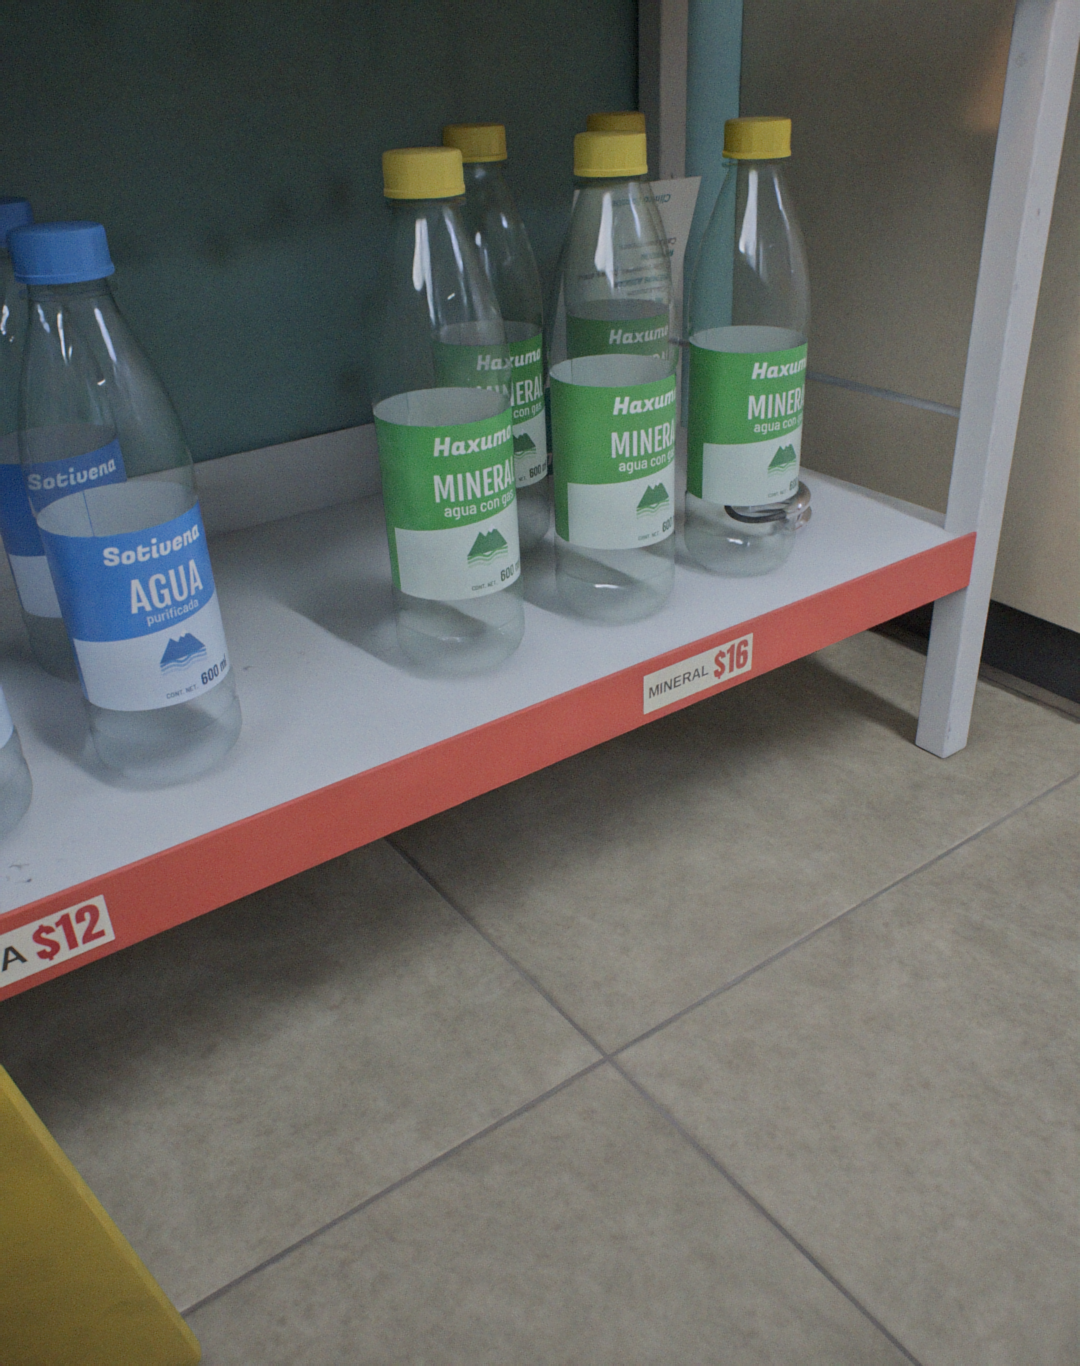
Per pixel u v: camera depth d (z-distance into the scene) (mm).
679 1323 451
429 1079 561
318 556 723
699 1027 584
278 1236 490
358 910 672
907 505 764
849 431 900
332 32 692
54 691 582
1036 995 595
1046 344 744
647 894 675
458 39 740
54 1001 616
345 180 731
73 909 437
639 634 614
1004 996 595
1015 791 752
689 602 647
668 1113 539
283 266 728
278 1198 506
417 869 704
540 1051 574
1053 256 722
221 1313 461
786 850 707
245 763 517
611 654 596
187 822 480
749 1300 458
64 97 623
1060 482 767
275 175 704
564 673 580
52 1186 304
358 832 506
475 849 718
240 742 533
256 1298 466
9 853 465
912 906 658
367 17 701
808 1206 494
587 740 570
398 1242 486
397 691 570
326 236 737
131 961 641
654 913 660
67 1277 342
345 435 788
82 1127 543
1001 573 827
